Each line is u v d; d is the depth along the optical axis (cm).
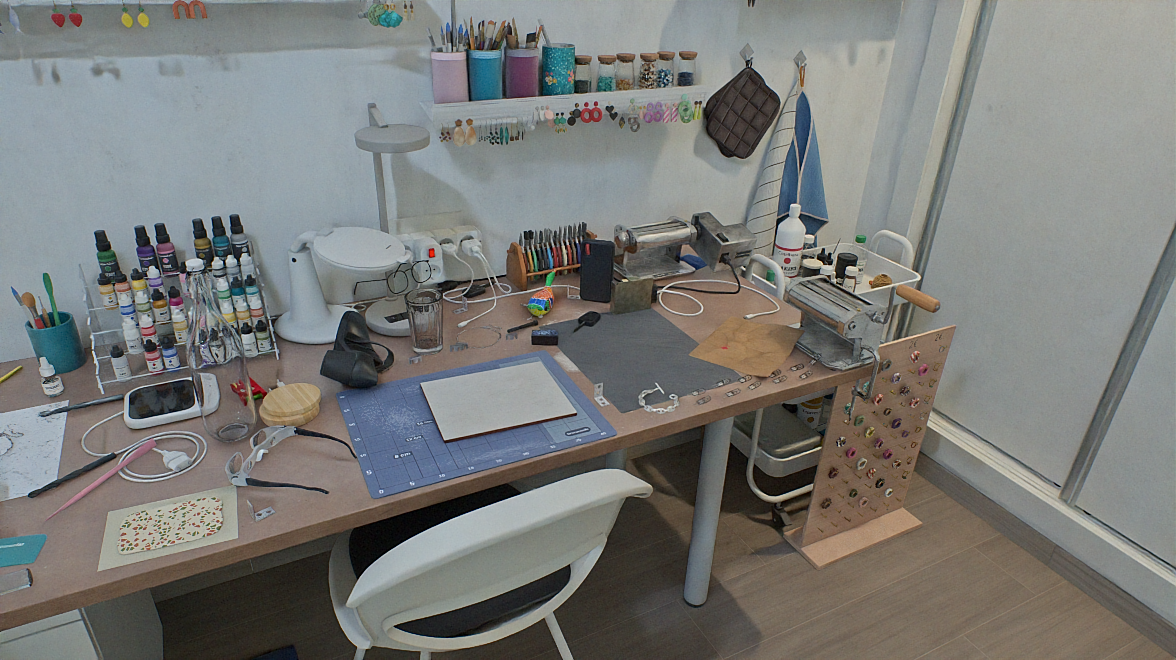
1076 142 188.8
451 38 158.1
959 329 229.9
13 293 143.6
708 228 194.3
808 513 206.9
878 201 240.4
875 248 224.4
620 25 181.8
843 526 217.9
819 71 215.4
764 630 189.2
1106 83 180.1
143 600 169.1
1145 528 188.5
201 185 155.4
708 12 191.0
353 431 133.6
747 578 204.4
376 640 122.4
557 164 190.5
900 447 213.1
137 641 153.6
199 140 151.6
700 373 154.6
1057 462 210.0
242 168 157.6
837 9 208.8
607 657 181.0
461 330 168.8
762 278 220.0
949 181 223.0
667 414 141.4
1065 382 203.4
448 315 175.2
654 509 227.9
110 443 129.3
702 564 187.1
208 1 142.1
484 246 191.3
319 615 189.8
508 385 146.9
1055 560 208.5
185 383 142.9
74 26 134.7
